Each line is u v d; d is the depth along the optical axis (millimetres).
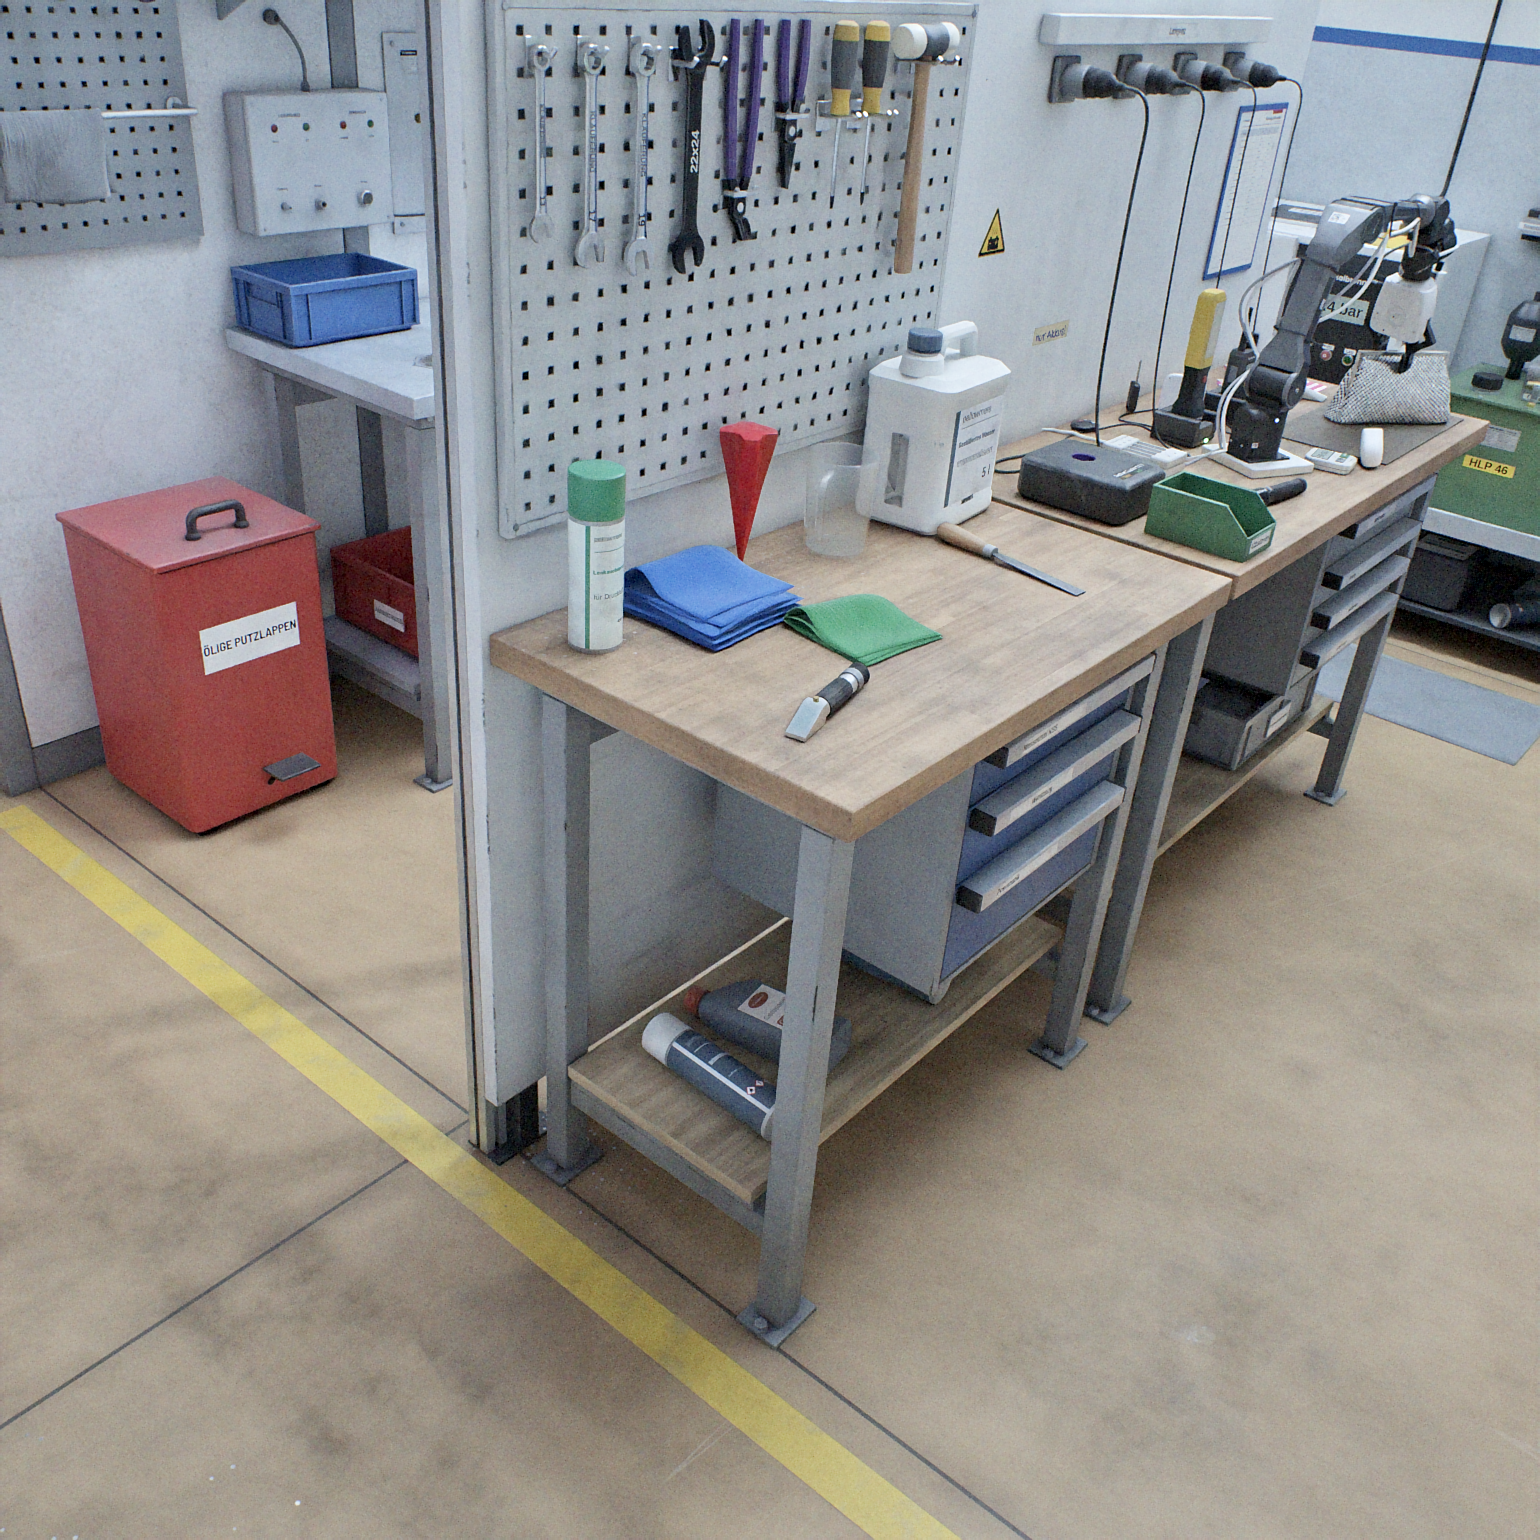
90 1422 1763
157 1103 2228
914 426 2041
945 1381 1899
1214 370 3082
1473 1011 2660
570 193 1548
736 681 1664
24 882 2686
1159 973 2692
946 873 1853
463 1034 2412
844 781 1486
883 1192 2176
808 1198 1849
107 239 2638
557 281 1581
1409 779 3410
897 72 1888
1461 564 3943
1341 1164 2295
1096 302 2587
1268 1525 1756
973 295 2267
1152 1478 1799
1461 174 4083
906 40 1827
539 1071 2153
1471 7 3927
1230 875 2997
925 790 1544
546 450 1663
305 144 2798
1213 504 2102
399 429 3321
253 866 2781
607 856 2081
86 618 2789
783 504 2088
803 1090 1722
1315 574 2613
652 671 1671
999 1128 2311
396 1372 1852
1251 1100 2409
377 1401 1815
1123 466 2241
